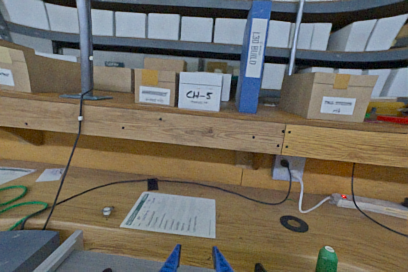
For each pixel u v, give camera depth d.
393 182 0.899
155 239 0.609
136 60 2.909
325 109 0.610
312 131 0.573
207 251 0.602
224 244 0.596
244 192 0.902
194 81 0.609
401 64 1.241
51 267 0.307
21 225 0.623
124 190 0.838
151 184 0.897
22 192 0.771
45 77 0.726
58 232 0.589
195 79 0.607
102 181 0.896
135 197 0.795
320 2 0.945
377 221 0.781
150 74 0.625
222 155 0.941
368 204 0.832
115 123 0.620
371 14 1.100
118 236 0.619
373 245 0.658
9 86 0.685
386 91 1.022
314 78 0.593
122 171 1.004
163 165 0.978
